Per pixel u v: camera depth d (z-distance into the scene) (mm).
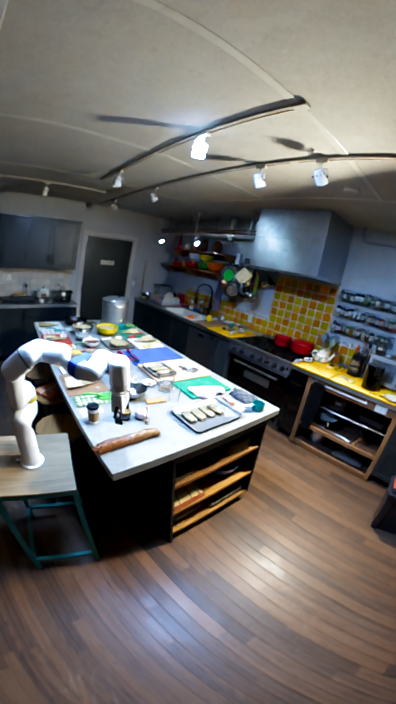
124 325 2843
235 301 4197
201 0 316
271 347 3261
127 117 1067
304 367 2714
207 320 4009
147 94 851
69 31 340
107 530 1323
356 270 2973
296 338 3545
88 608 740
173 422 1346
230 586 1140
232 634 811
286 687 481
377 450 2398
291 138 1199
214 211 3607
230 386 1936
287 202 2531
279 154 1438
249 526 1659
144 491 1484
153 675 462
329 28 397
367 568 1326
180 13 365
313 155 1358
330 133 1059
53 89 676
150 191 2780
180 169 1953
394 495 1605
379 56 464
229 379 3527
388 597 1061
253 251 3127
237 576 1222
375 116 814
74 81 657
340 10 313
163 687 402
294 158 1457
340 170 1484
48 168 1846
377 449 2416
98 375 811
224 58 607
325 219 2518
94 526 1315
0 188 2392
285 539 1577
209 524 1613
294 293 3518
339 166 1427
